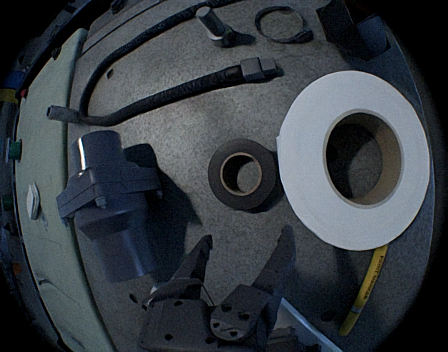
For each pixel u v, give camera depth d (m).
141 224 0.237
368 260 0.181
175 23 0.264
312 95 0.155
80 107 0.331
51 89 0.445
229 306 0.088
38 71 0.587
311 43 0.195
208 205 0.253
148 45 0.284
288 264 0.112
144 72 0.286
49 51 0.505
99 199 0.179
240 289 0.095
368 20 0.107
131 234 0.218
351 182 0.191
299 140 0.161
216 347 0.069
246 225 0.236
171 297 0.111
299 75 0.205
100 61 0.333
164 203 0.277
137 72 0.291
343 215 0.150
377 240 0.136
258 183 0.211
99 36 0.353
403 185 0.126
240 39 0.228
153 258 0.233
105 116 0.320
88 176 0.181
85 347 0.484
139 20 0.294
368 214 0.141
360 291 0.174
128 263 0.205
